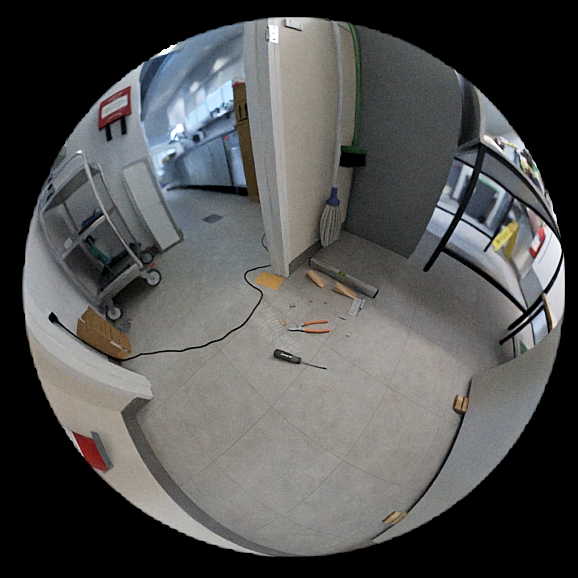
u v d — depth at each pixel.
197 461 0.270
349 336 0.582
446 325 0.562
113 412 0.229
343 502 0.182
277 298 0.719
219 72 0.871
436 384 0.403
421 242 1.043
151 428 0.309
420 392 0.400
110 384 0.231
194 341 0.576
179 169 2.591
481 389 0.267
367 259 0.889
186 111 1.859
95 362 0.214
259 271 0.844
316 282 0.762
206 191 2.420
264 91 0.225
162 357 0.515
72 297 0.298
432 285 0.735
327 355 0.537
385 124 0.470
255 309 0.682
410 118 0.367
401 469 0.227
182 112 1.896
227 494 0.199
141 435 0.264
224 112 1.366
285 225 0.591
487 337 0.464
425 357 0.484
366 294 0.713
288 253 0.708
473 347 0.456
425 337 0.541
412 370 0.461
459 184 2.371
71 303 0.279
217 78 1.003
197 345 0.564
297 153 0.433
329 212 0.694
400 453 0.271
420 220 0.694
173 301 0.720
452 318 0.581
